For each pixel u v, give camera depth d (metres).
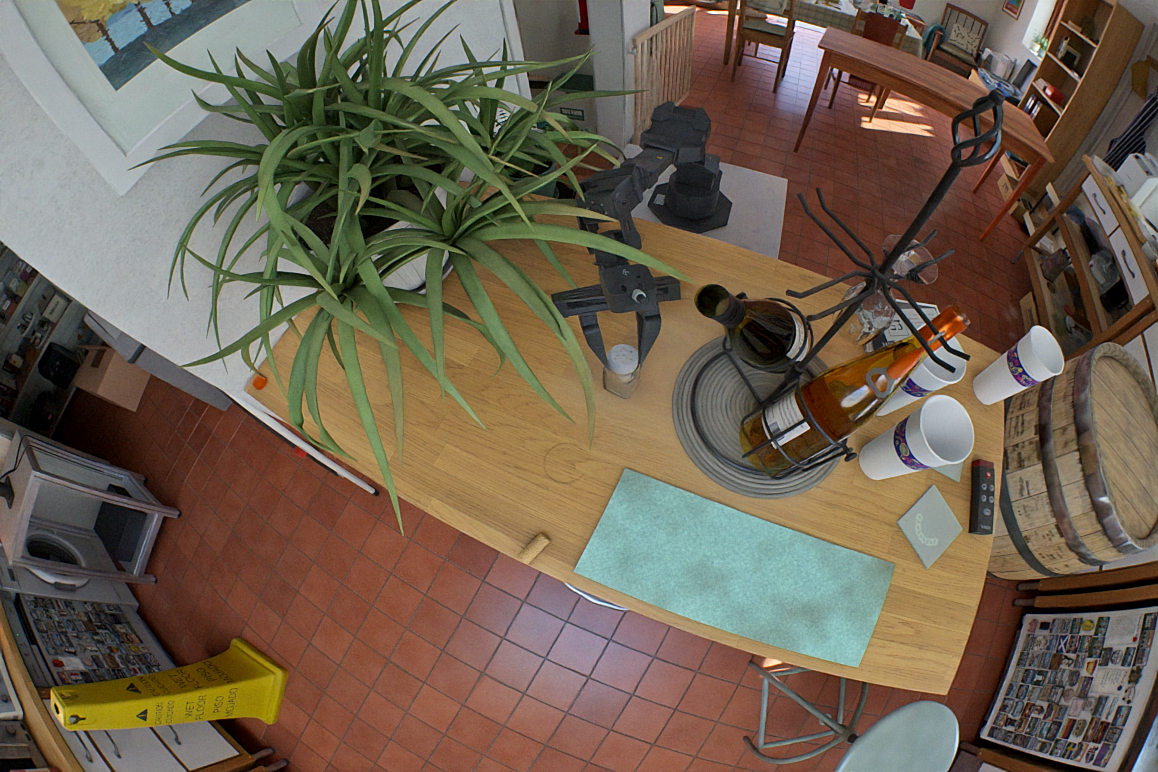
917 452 0.375
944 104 1.286
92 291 0.375
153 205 0.420
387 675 1.152
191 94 0.378
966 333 1.463
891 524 0.459
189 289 0.532
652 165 0.511
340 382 0.675
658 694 1.051
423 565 1.341
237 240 0.583
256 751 0.963
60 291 1.666
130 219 0.395
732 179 1.028
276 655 1.190
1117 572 0.431
